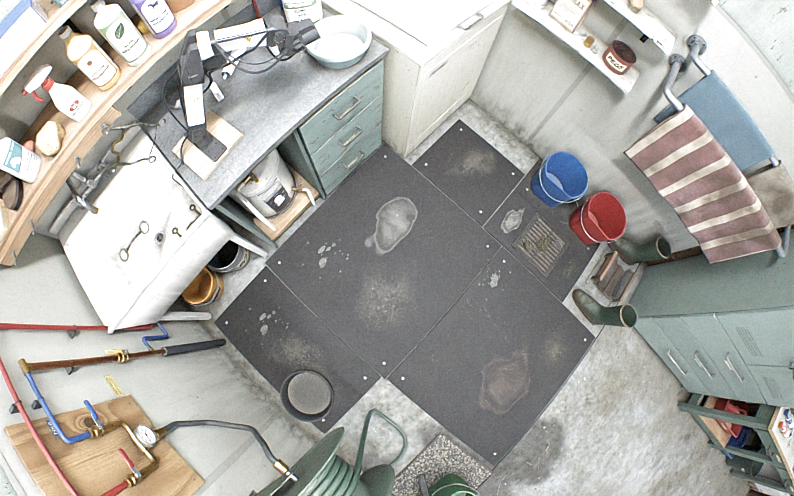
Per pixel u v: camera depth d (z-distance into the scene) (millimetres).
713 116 851
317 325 1836
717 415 1372
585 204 1834
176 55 1039
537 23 1328
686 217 1154
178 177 1083
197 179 1062
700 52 808
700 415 1560
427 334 1855
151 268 1318
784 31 459
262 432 1372
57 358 662
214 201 1048
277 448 1348
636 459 1691
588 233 1868
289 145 1448
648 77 1094
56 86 544
